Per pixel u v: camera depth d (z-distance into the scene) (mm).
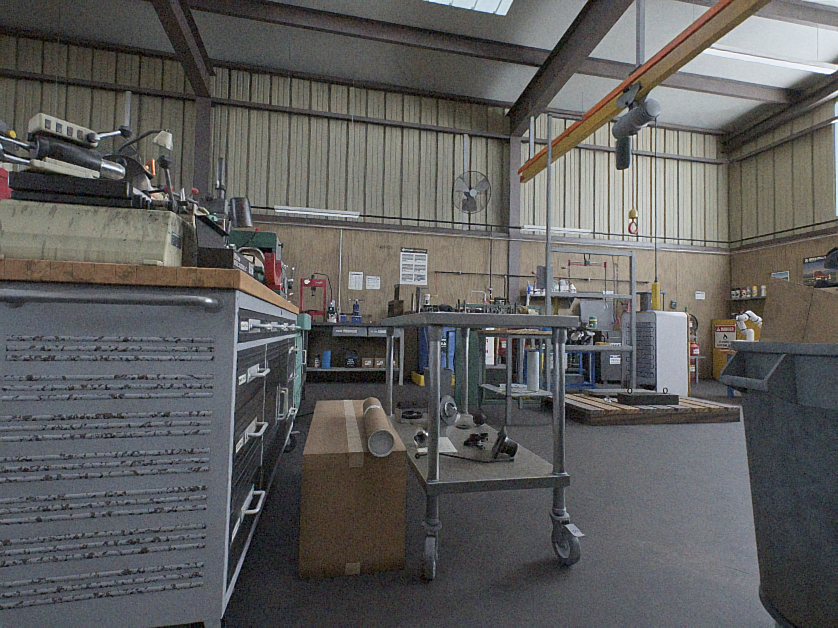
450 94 7152
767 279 7532
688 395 5256
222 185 1520
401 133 7182
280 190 6701
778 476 1077
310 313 5960
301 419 3750
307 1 5466
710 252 8068
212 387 975
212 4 5358
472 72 6764
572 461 2686
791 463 1043
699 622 1218
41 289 914
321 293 6569
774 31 5983
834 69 5579
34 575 891
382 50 6298
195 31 5689
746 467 2658
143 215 990
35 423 902
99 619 912
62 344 917
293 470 2413
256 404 1333
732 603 1309
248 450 1220
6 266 885
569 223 7758
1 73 5926
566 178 7776
